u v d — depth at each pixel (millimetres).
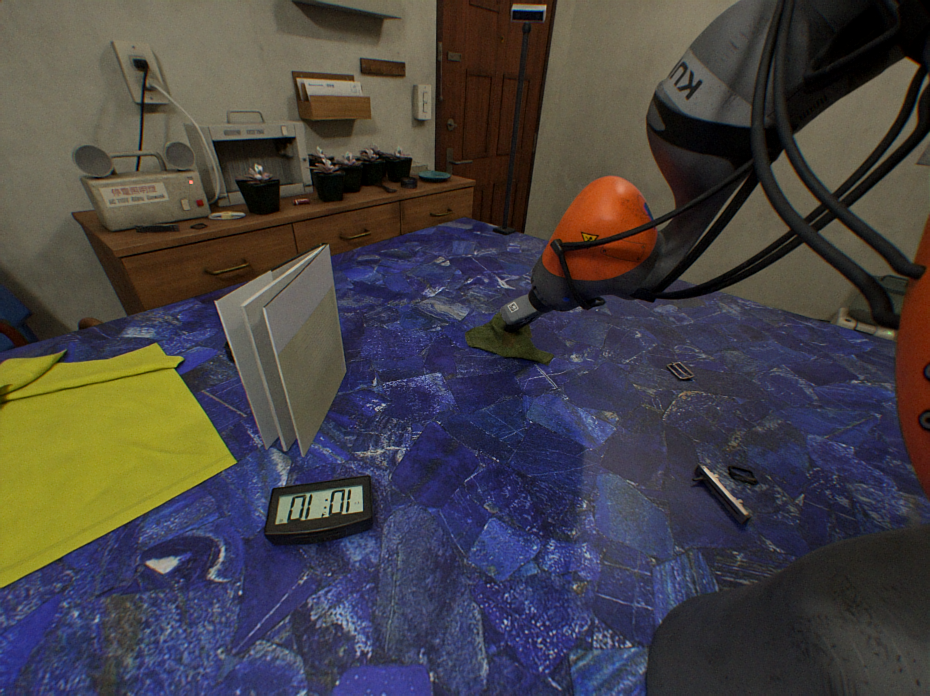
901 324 171
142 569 408
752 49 330
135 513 455
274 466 522
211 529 446
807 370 779
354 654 357
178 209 976
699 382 727
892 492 542
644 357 786
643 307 969
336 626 375
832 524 495
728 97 348
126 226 915
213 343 746
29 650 348
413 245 1236
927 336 149
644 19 1997
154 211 942
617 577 426
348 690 336
